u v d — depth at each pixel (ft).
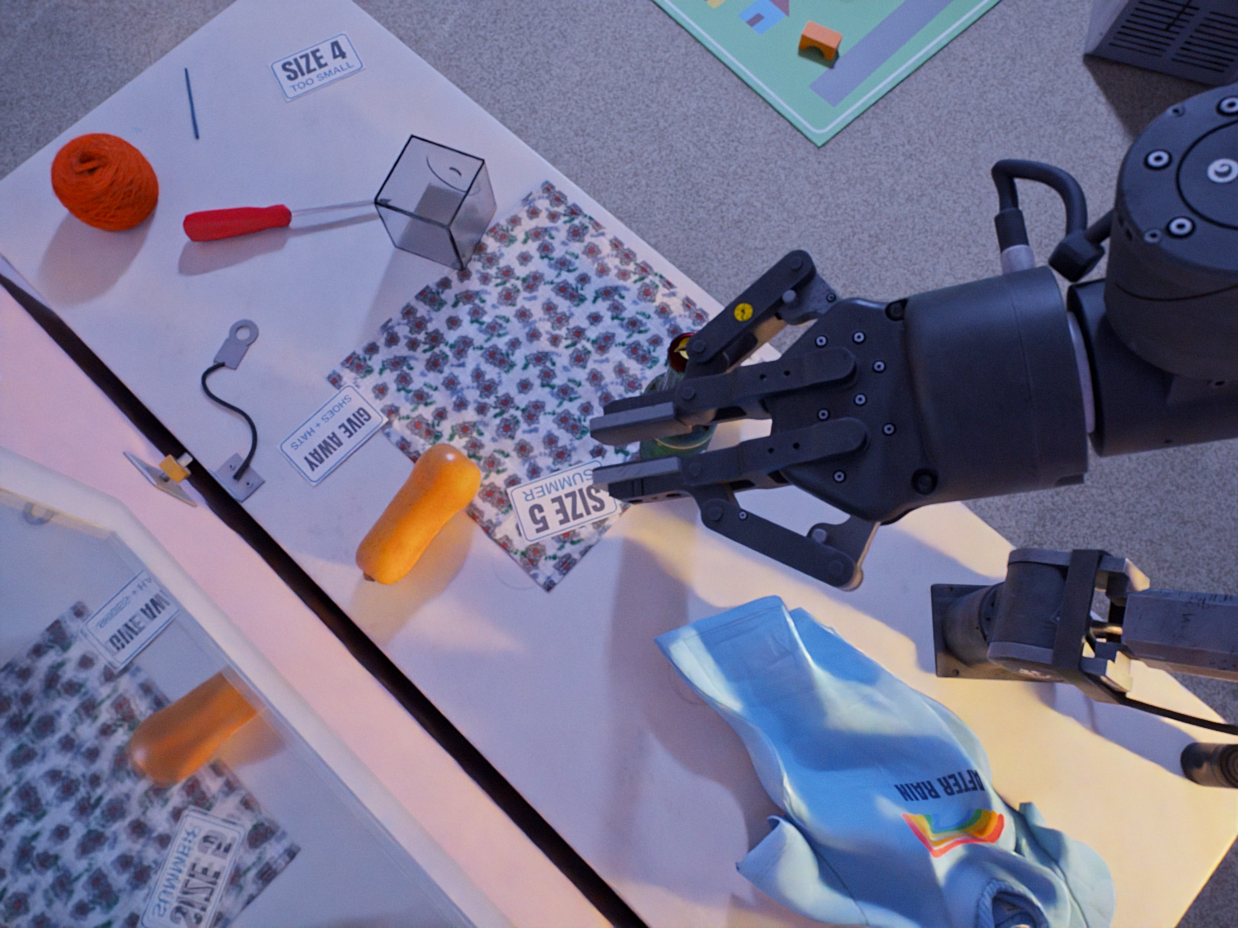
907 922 2.157
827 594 2.512
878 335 1.032
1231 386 0.836
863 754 2.315
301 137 2.960
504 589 2.519
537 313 2.766
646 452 2.447
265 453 2.638
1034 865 2.104
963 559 2.540
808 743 2.341
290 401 2.686
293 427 2.662
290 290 2.795
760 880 2.178
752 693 2.385
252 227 2.799
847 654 2.393
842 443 0.993
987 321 0.907
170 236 2.853
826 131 6.097
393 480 2.613
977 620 2.220
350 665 2.356
